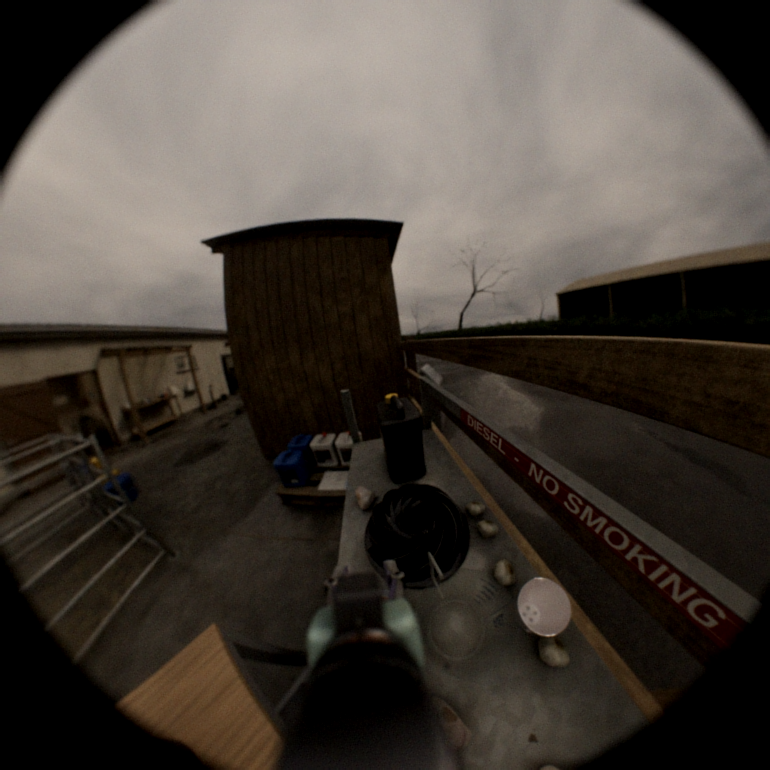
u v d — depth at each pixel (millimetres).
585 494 100
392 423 439
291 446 1312
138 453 1221
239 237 1212
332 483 1150
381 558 219
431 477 479
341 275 1489
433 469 513
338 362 1625
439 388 566
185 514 665
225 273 1250
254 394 1525
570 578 287
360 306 1571
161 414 2550
